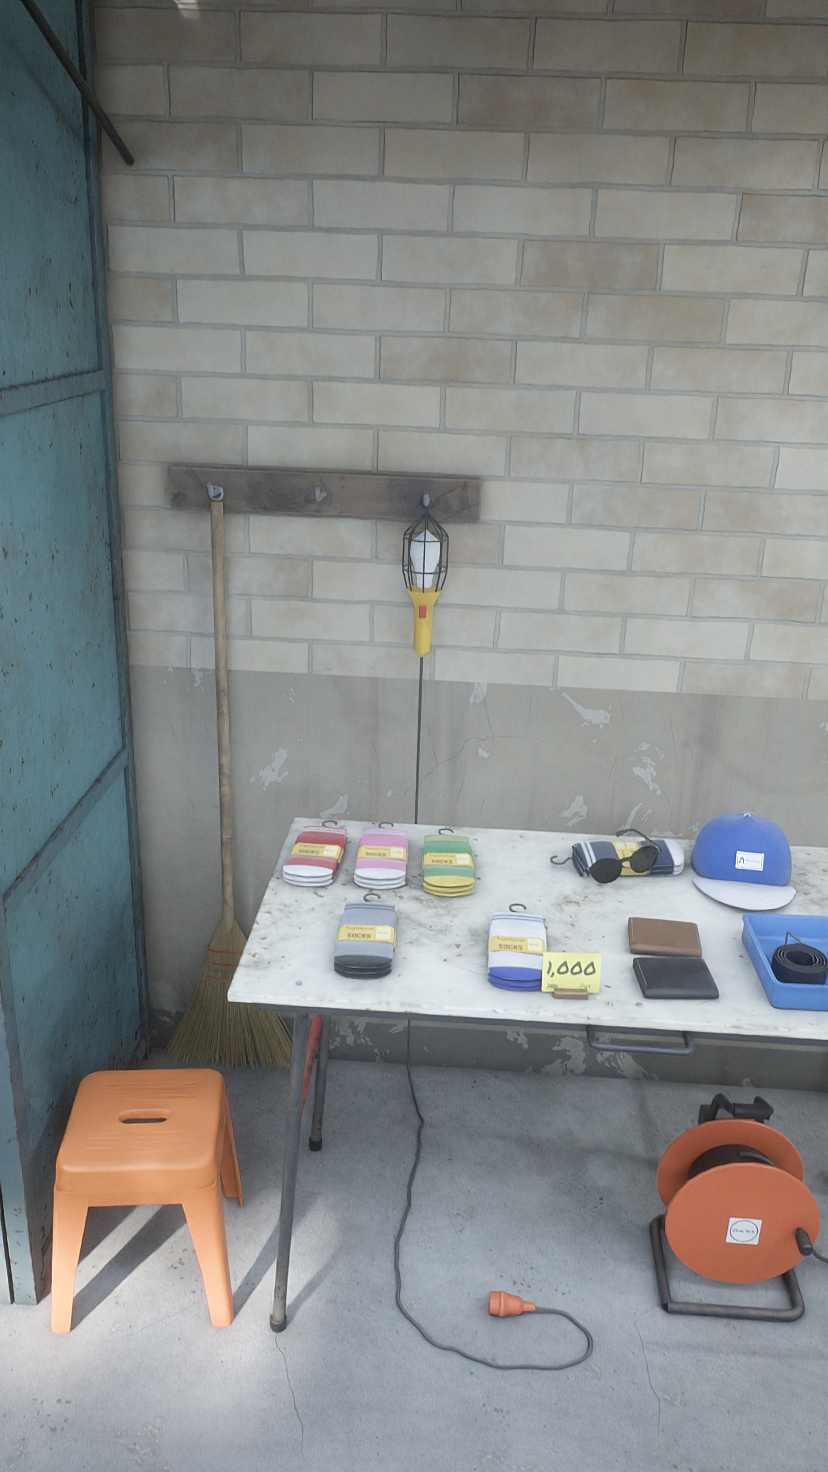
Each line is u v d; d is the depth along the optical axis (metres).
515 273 2.061
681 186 1.994
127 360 2.157
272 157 2.018
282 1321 1.988
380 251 2.062
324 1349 1.964
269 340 2.128
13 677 1.799
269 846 2.507
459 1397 1.888
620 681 2.323
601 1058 2.652
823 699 2.310
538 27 1.922
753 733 2.345
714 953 1.819
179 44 1.964
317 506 2.211
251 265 2.083
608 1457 1.799
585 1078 2.665
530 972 1.698
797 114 1.945
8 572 1.758
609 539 2.222
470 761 2.406
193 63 1.973
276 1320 1.987
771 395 2.109
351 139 2.000
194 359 2.148
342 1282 2.097
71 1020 2.158
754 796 2.395
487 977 1.734
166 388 2.171
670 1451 1.812
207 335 2.132
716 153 1.973
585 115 1.964
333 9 1.931
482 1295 2.081
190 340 2.137
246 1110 2.523
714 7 1.896
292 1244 2.176
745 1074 2.643
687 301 2.060
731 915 1.932
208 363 2.150
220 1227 1.951
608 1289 2.103
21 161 1.725
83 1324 1.995
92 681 2.174
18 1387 1.878
